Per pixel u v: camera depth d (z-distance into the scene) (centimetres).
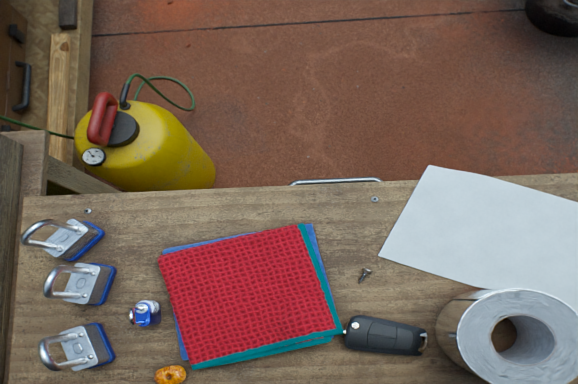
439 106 155.6
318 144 154.9
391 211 62.6
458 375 57.2
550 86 155.0
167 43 167.7
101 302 60.8
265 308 58.7
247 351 57.6
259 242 60.7
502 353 56.5
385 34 163.4
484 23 162.1
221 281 59.8
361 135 154.8
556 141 150.3
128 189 127.4
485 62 158.5
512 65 157.7
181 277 60.3
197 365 57.5
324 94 159.2
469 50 160.0
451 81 157.6
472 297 52.3
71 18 140.8
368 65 160.9
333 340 59.1
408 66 159.9
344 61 161.8
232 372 58.9
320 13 166.6
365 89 158.7
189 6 170.6
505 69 157.5
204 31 168.0
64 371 60.1
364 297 60.1
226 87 162.1
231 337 58.1
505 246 60.5
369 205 63.0
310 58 162.8
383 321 57.8
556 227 60.7
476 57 159.2
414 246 61.2
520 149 150.4
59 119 132.9
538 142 150.6
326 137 155.4
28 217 65.5
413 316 59.2
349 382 57.8
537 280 59.2
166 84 163.7
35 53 141.5
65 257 60.8
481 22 162.3
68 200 65.7
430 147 152.4
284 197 64.0
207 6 170.2
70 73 139.1
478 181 62.7
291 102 159.2
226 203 64.3
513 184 62.4
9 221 68.8
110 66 166.8
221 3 170.1
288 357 58.9
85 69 145.6
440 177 63.4
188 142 122.1
